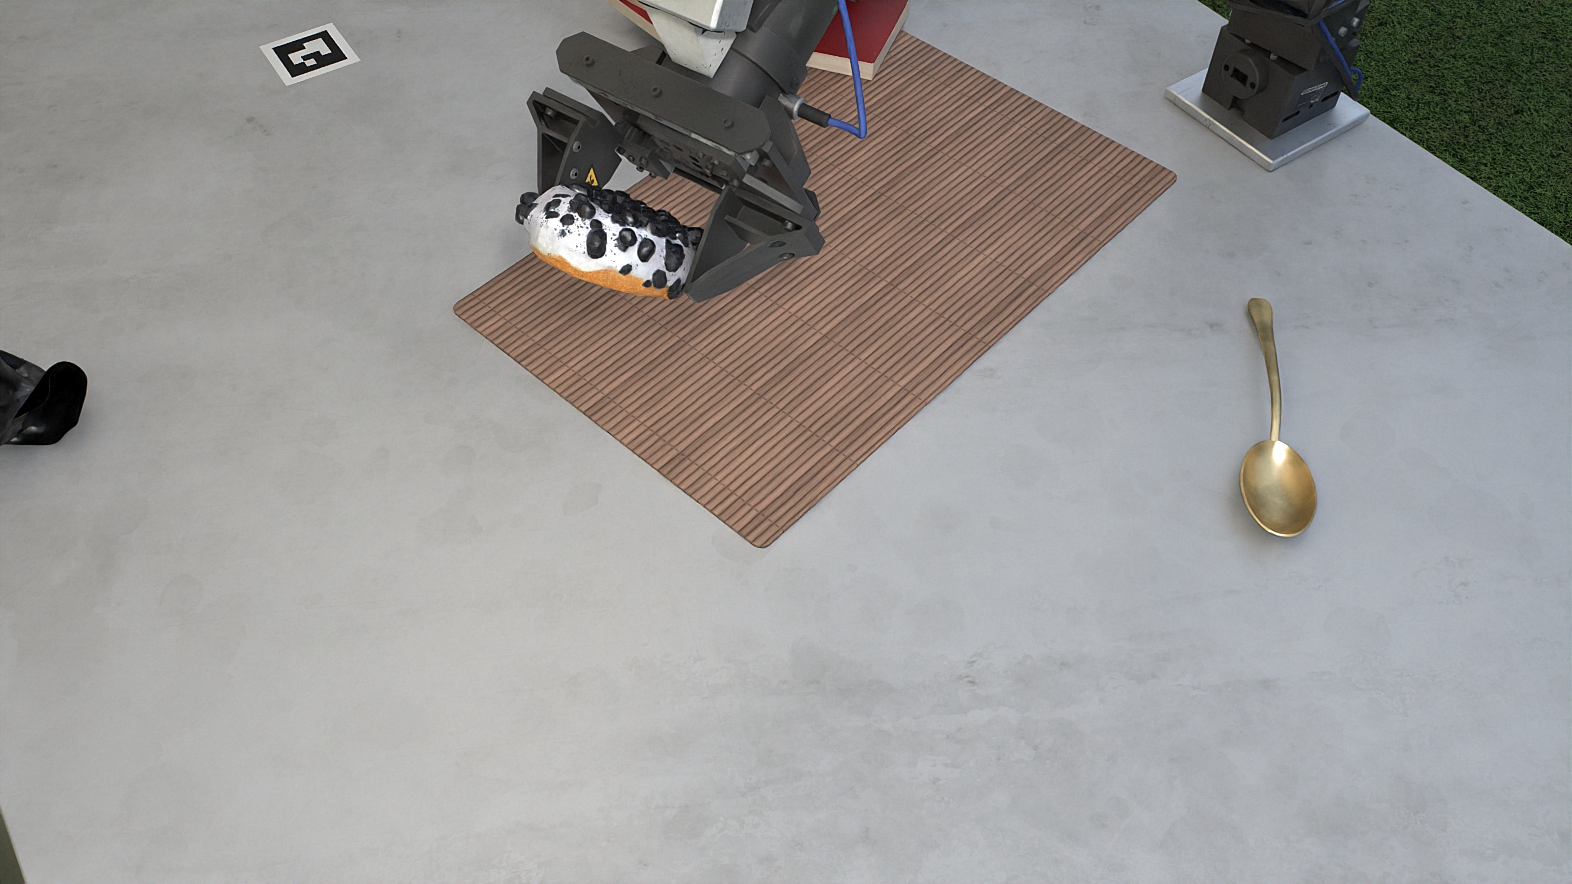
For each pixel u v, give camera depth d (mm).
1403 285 1070
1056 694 840
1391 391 1000
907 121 1190
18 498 927
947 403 988
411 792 795
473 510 924
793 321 1035
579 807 790
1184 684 845
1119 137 1183
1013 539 913
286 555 899
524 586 886
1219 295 1061
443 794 794
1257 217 1119
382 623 867
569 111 626
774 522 916
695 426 969
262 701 831
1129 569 899
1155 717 830
